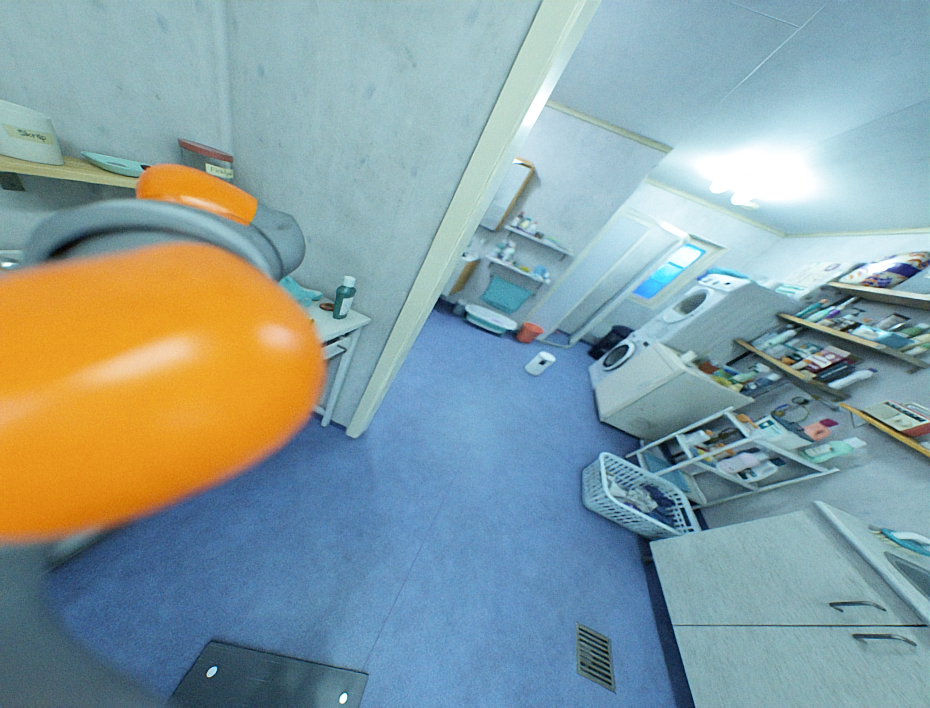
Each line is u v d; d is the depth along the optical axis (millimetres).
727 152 1867
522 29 447
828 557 841
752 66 1166
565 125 2228
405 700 735
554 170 2413
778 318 2035
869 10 827
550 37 435
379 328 912
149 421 79
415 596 927
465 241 705
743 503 1594
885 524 1129
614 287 3665
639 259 3398
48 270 92
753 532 1031
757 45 1070
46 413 67
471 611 947
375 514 1100
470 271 3042
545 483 1557
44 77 453
